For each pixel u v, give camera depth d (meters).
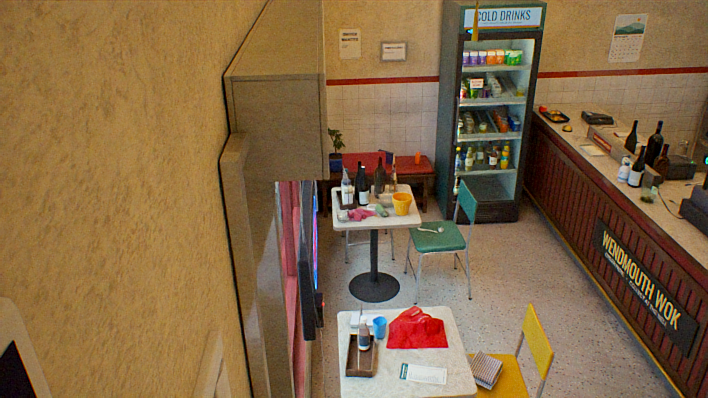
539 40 4.323
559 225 4.697
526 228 5.025
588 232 4.194
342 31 4.842
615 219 3.768
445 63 4.782
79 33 0.390
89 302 0.387
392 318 2.823
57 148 0.351
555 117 4.830
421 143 5.386
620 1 4.865
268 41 1.148
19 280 0.303
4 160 0.294
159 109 0.567
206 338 0.728
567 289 4.204
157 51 0.569
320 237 4.953
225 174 0.849
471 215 3.830
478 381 2.733
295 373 2.752
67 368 0.352
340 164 5.121
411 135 5.341
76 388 0.363
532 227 5.038
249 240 0.917
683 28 5.010
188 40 0.700
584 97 5.263
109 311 0.421
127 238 0.464
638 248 3.515
